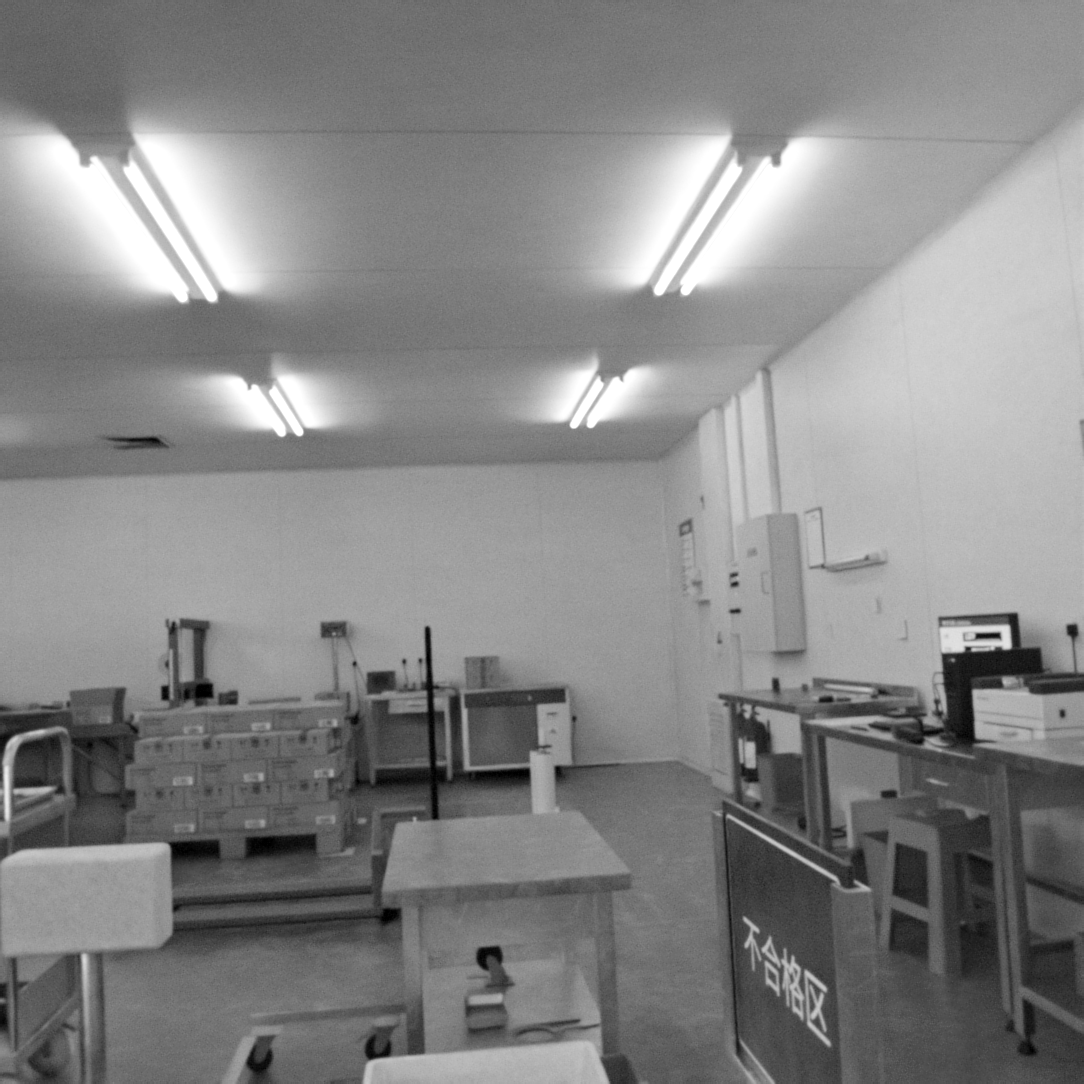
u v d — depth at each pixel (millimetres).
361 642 8482
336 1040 2795
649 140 3143
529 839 2546
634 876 4566
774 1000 574
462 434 7531
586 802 6678
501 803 6809
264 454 7903
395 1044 2751
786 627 5607
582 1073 1915
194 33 2457
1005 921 2614
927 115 3046
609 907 2172
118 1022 2985
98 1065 1444
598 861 2257
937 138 3198
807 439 5473
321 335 4963
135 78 2636
